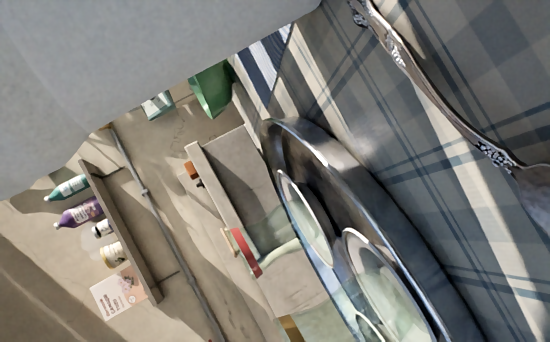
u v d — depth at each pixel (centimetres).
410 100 18.7
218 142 183.7
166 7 17.0
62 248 221.4
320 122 31.5
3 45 15.3
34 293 217.5
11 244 219.6
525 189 13.2
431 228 23.2
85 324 217.6
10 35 15.3
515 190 15.3
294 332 27.8
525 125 13.3
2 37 15.2
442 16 14.3
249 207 181.2
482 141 13.5
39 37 15.7
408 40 16.7
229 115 237.7
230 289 225.7
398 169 23.3
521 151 14.0
